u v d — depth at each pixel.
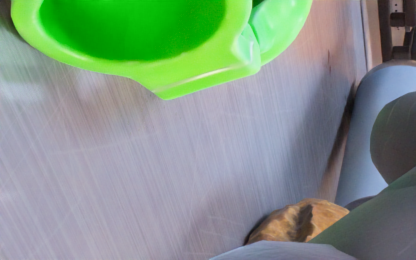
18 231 0.222
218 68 0.232
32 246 0.230
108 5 0.234
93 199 0.263
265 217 0.462
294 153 0.521
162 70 0.232
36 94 0.228
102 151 0.268
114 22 0.234
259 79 0.439
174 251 0.332
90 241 0.262
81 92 0.253
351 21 0.698
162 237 0.319
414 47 0.787
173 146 0.326
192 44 0.226
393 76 0.675
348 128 0.705
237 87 0.403
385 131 0.101
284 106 0.492
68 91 0.245
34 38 0.215
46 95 0.233
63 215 0.245
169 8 0.233
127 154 0.286
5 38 0.213
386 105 0.105
